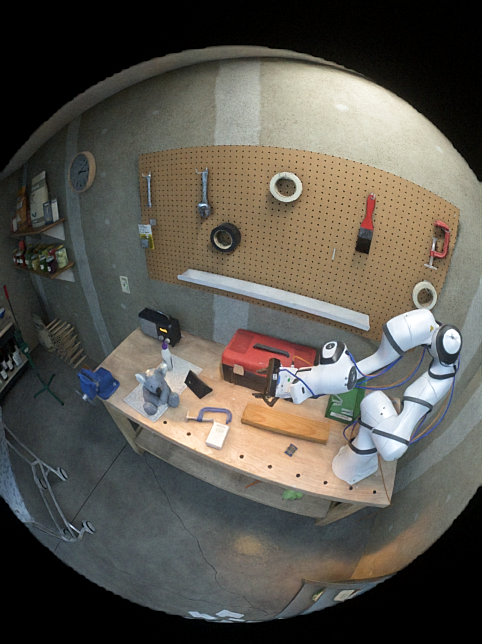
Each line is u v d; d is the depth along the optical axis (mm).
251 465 908
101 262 1478
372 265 832
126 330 1797
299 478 859
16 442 1482
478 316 683
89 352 2404
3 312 1736
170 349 1391
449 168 422
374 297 901
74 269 1668
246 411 1065
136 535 1192
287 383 796
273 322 1216
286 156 720
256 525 1352
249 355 1122
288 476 868
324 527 1296
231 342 1183
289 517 1392
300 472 879
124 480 1536
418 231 662
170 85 613
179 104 693
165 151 854
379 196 666
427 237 654
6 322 1690
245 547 1211
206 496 1522
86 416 1927
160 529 1271
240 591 888
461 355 827
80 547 923
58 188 1227
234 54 382
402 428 580
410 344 627
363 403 729
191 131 780
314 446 969
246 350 1143
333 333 1110
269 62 427
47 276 1453
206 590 881
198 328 1452
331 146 644
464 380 873
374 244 782
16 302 2086
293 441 992
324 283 967
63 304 2097
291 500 1300
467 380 861
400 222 682
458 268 652
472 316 705
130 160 952
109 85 455
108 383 1147
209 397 1160
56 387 2119
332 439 990
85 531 1083
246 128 711
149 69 428
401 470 1322
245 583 954
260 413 1059
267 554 1160
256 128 699
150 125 796
